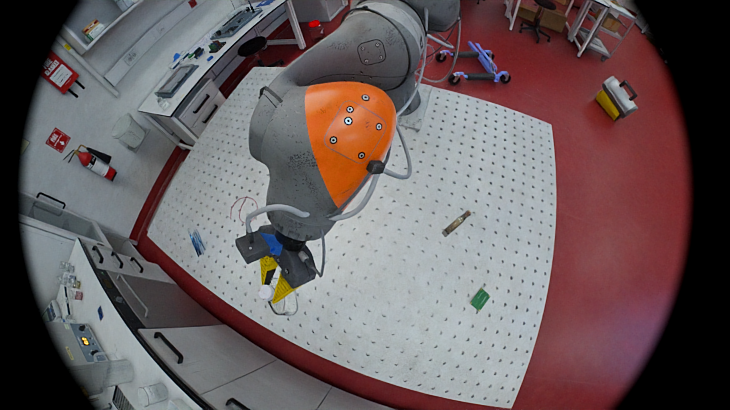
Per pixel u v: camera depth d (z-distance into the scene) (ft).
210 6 5.797
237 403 1.902
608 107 5.332
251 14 5.933
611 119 5.416
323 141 0.693
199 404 1.579
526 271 2.292
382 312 2.391
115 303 2.289
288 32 9.555
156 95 4.882
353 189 0.835
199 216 3.212
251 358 3.436
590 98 5.905
